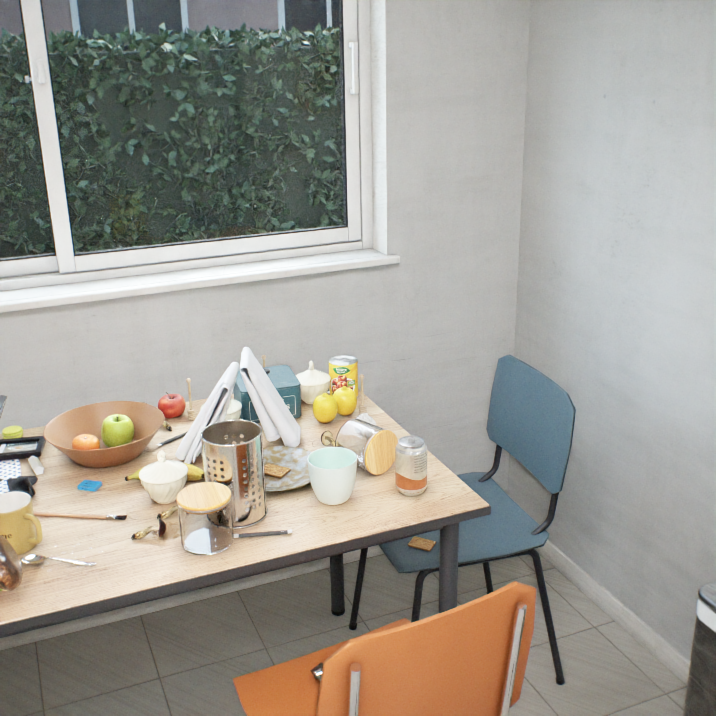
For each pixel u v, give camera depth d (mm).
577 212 2492
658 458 2330
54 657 2503
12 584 1453
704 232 2058
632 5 2164
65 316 2318
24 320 2280
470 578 2823
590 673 2398
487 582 2695
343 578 2627
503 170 2689
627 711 2263
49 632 2575
